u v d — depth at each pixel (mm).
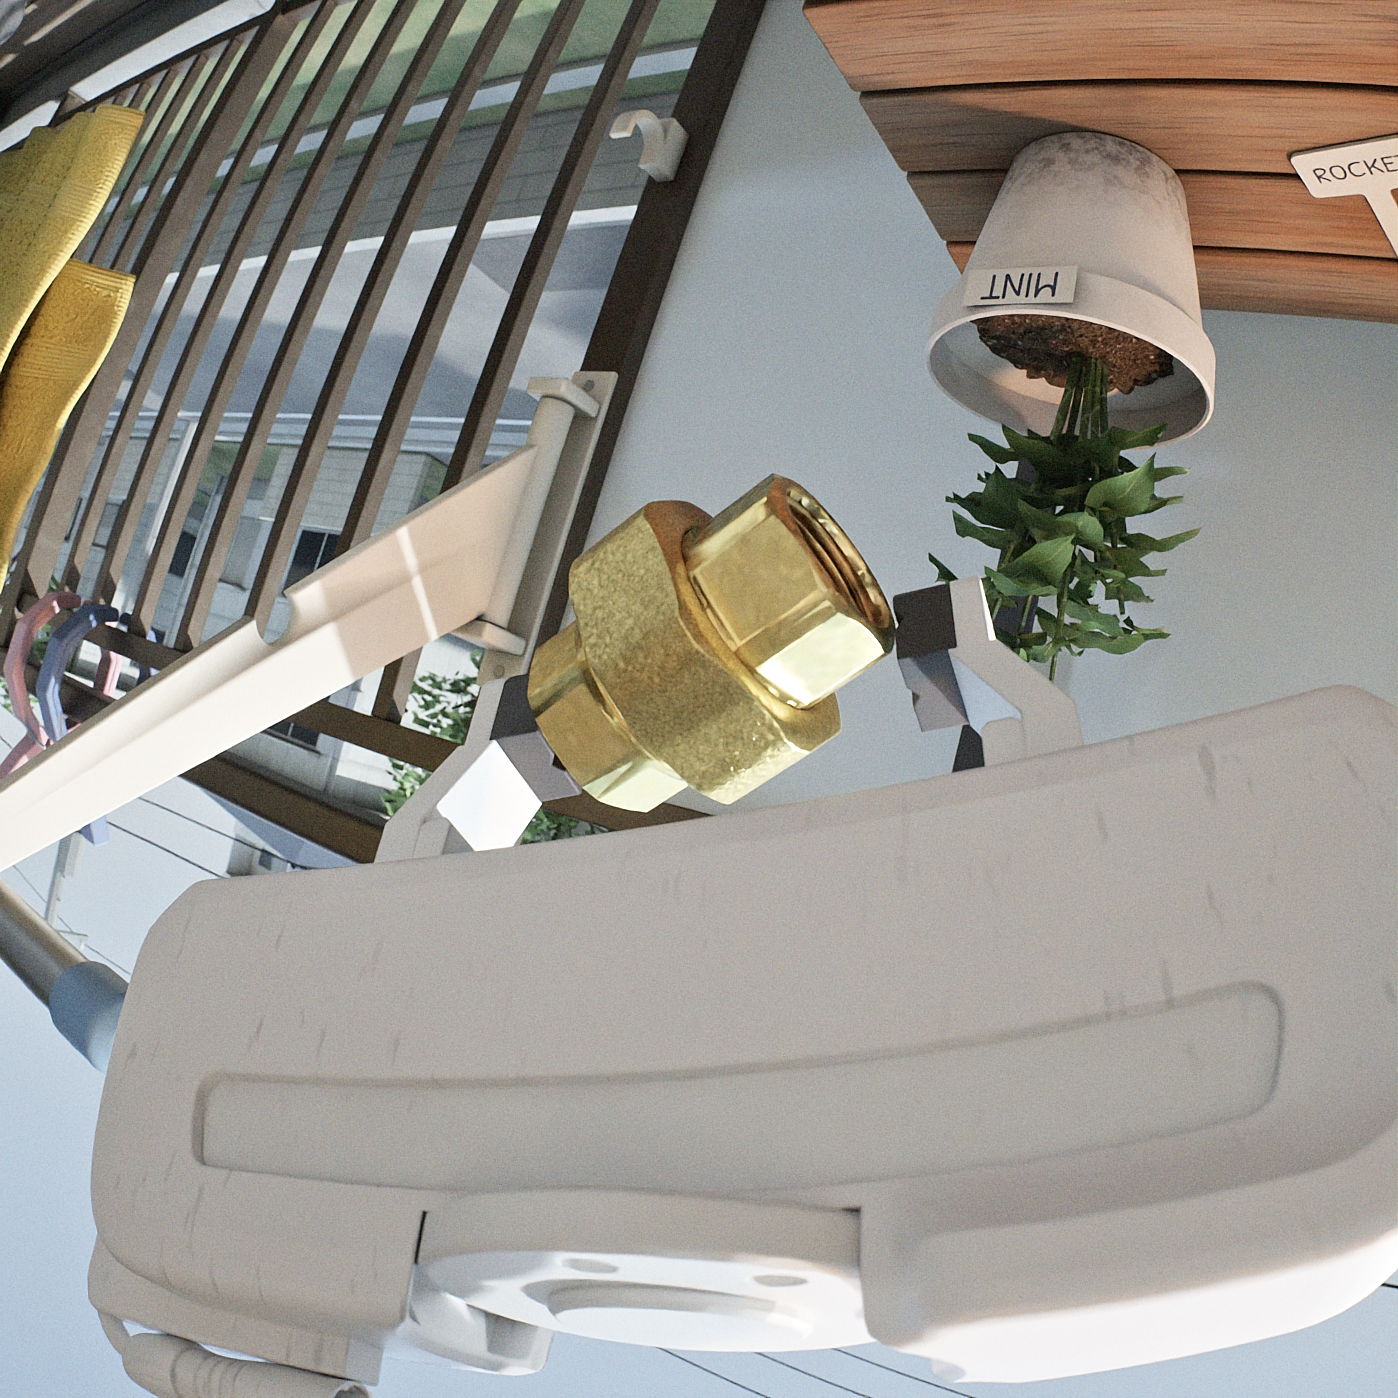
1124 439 430
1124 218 411
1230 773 122
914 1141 105
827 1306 104
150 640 957
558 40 982
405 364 899
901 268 706
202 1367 110
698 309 774
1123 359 455
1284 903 107
